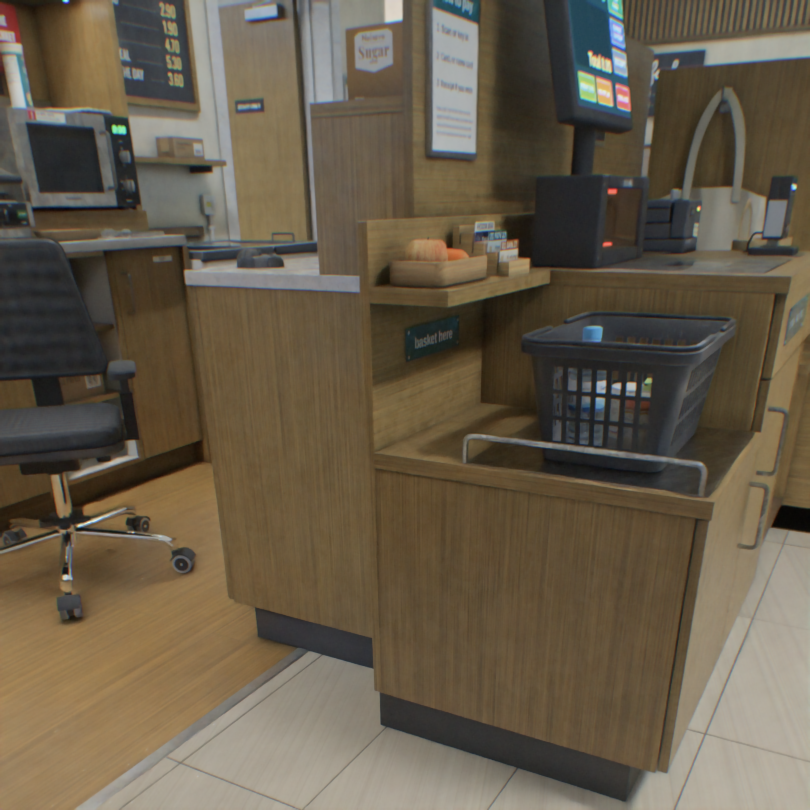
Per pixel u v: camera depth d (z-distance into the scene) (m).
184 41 3.772
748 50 6.704
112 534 2.509
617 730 1.485
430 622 1.595
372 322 1.400
